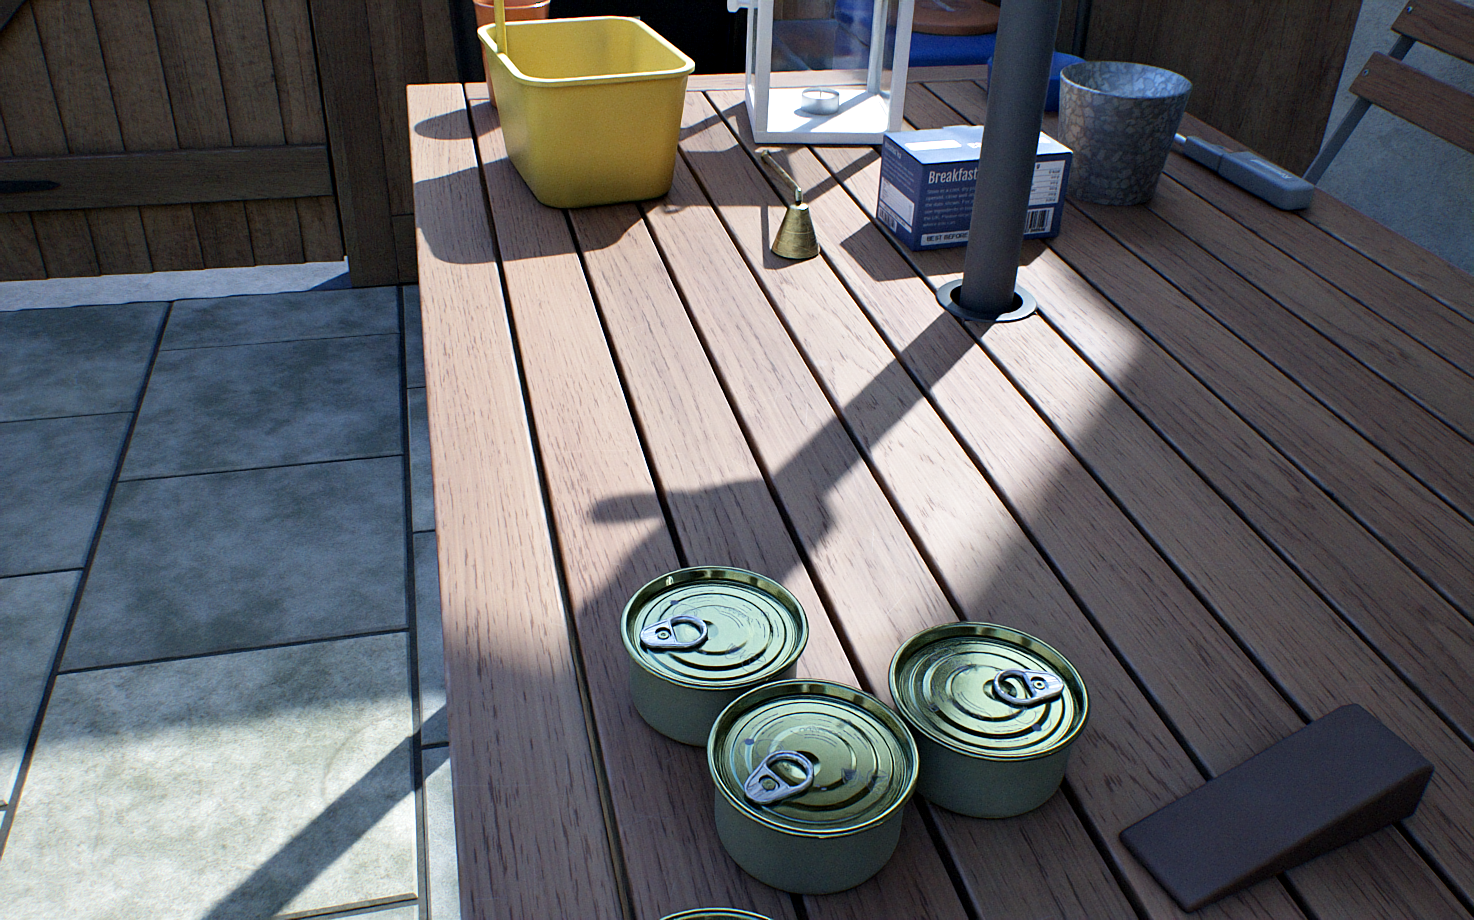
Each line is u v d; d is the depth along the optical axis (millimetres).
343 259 2593
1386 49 1602
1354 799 478
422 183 1066
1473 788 516
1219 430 757
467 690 545
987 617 600
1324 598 625
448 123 1204
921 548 652
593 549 636
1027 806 490
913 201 961
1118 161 1048
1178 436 750
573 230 1003
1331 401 792
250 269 2667
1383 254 999
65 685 1587
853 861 451
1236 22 1898
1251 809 482
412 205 2549
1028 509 679
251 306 2518
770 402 769
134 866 1355
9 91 2286
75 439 2077
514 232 983
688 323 857
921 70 1417
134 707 1558
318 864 1365
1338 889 470
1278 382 811
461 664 559
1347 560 648
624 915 494
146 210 2454
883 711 488
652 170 1027
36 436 2081
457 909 1322
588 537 645
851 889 463
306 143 2457
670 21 1929
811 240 955
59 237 2440
